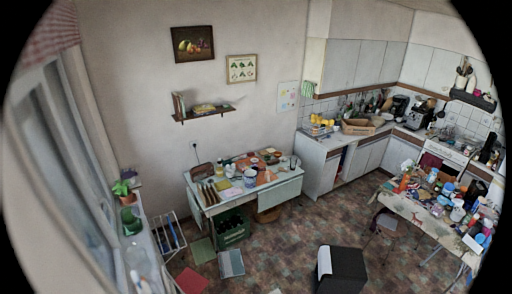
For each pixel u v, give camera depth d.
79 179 0.933
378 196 2.214
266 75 2.362
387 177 3.545
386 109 3.633
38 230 0.374
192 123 2.193
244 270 2.207
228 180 2.298
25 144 0.366
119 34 1.531
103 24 1.443
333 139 2.781
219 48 1.974
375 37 2.483
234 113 2.385
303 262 2.296
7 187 0.301
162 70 1.820
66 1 0.821
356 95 3.252
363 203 3.041
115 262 1.128
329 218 2.817
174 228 2.676
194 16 1.737
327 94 2.556
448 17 2.269
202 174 2.266
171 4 1.608
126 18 1.502
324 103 3.042
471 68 2.204
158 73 1.816
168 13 1.630
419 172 2.229
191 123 2.188
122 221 1.418
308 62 2.464
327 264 1.746
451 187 1.884
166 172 2.304
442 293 1.784
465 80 2.293
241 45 2.064
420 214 1.857
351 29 2.237
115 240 1.191
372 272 2.164
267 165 2.535
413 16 2.674
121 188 1.591
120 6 1.442
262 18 2.032
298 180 2.399
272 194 2.280
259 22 2.038
